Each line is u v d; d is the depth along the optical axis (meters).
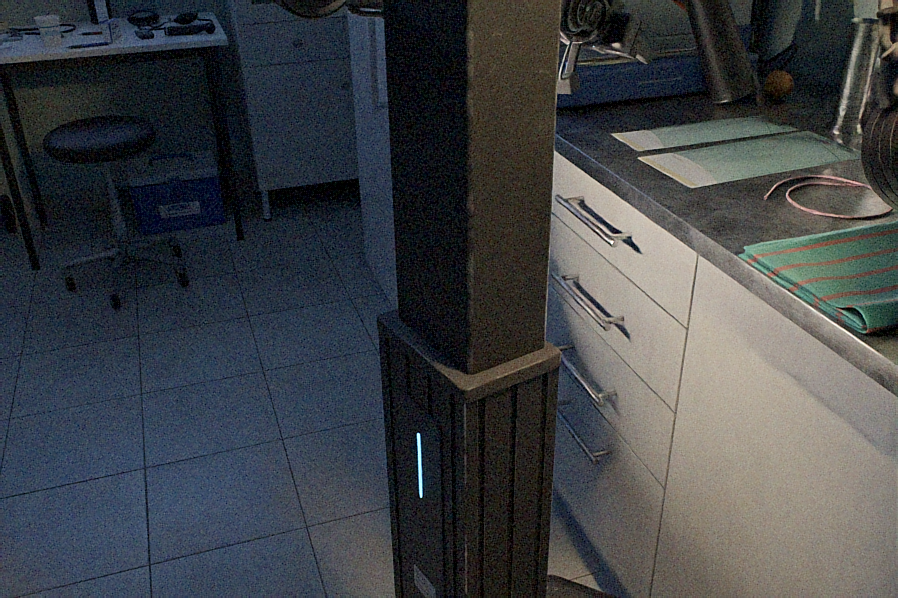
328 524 1.911
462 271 0.731
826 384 0.947
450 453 0.817
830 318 0.869
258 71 3.094
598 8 1.086
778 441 1.046
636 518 1.454
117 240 2.895
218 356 2.532
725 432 1.153
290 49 3.095
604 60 1.527
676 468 1.295
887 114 0.542
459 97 0.660
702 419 1.202
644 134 1.395
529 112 0.687
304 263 3.068
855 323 0.844
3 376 2.456
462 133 0.670
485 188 0.694
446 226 0.732
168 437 2.196
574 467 1.676
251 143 3.247
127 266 3.069
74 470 2.087
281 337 2.621
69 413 2.293
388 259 2.623
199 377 2.436
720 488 1.188
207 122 3.495
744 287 0.993
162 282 2.955
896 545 0.887
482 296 0.741
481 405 0.784
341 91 3.226
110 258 2.914
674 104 1.544
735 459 1.141
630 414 1.409
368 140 2.604
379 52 2.295
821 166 1.254
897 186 0.535
